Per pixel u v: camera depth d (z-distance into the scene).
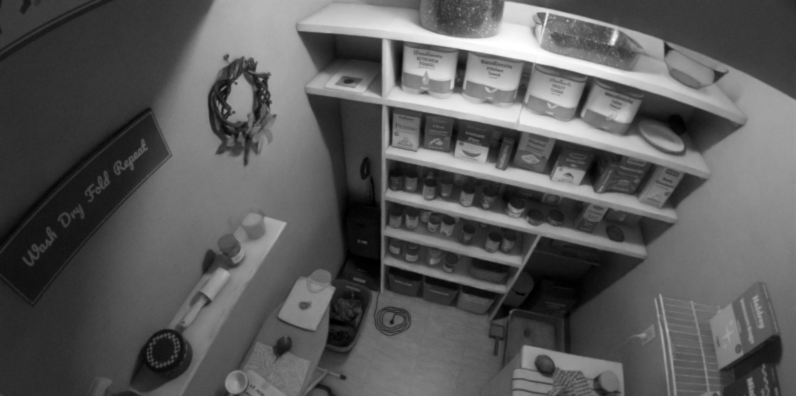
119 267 0.712
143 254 0.786
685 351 1.006
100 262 0.653
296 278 1.835
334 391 2.025
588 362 1.355
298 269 1.838
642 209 1.333
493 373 2.109
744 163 0.888
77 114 0.536
